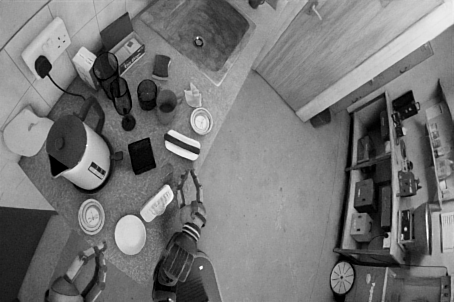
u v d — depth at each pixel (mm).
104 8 484
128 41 623
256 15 1104
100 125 480
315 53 1698
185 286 1069
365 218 2077
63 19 338
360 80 1614
